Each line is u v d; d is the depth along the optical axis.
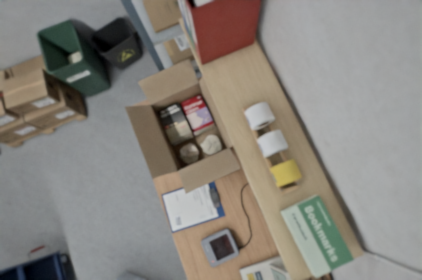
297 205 0.764
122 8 2.321
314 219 0.753
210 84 0.938
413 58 0.389
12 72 2.387
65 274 2.331
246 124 0.898
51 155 2.567
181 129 1.454
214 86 0.935
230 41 0.880
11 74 2.384
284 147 0.780
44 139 2.607
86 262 2.335
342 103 0.614
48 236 2.411
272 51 0.905
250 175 0.862
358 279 0.971
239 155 0.879
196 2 0.682
